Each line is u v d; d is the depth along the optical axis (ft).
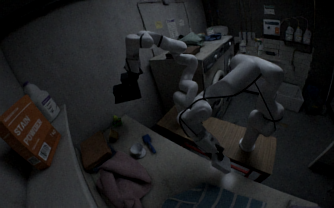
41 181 0.648
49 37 1.954
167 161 2.487
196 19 6.294
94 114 3.581
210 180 1.864
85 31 2.623
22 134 0.606
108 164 2.202
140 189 2.003
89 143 3.004
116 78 3.851
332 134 2.027
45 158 0.778
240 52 6.425
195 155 2.400
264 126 1.471
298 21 2.636
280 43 4.478
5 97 0.952
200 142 1.574
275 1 3.097
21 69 1.631
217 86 1.433
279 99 5.131
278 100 5.216
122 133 3.646
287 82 5.383
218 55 3.710
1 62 0.993
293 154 3.092
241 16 5.334
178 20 5.185
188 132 1.536
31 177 0.695
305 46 3.172
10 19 0.917
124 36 3.572
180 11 5.096
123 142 3.320
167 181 2.111
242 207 1.240
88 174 2.512
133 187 1.985
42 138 0.846
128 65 2.249
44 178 0.675
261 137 2.190
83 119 3.328
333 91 2.401
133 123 3.892
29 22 1.374
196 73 3.297
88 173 2.567
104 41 3.151
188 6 5.425
